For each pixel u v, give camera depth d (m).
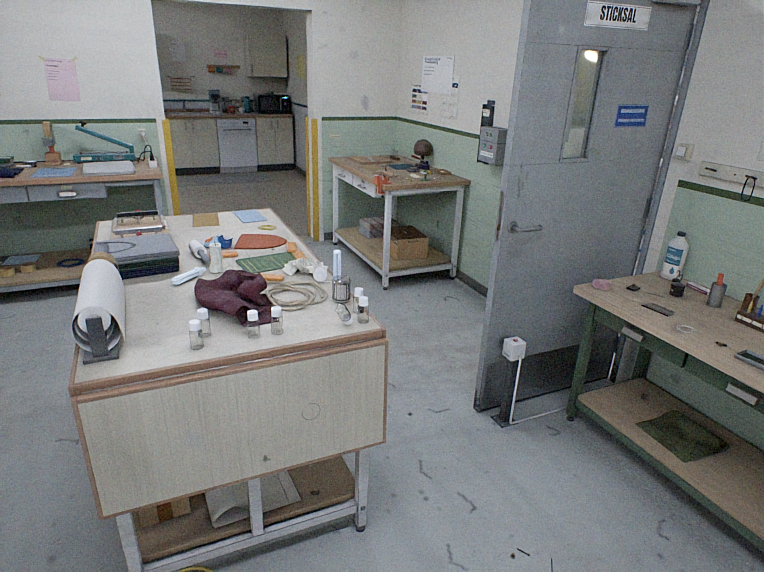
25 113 3.951
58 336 3.367
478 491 2.248
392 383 2.991
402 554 1.946
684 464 2.196
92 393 1.350
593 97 2.317
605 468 2.403
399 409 2.767
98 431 1.373
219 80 8.287
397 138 5.216
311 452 1.686
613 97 2.324
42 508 2.089
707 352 1.885
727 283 2.381
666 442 2.317
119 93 4.151
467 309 3.939
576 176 2.410
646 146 2.518
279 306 1.774
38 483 2.210
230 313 1.627
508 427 2.657
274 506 1.904
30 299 3.860
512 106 2.167
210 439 1.518
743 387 1.857
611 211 2.587
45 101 3.974
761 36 2.117
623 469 2.400
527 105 2.158
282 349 1.544
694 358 2.016
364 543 1.986
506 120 3.648
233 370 1.473
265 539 1.851
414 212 5.097
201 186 7.452
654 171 2.604
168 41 7.808
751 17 2.141
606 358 3.019
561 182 2.387
